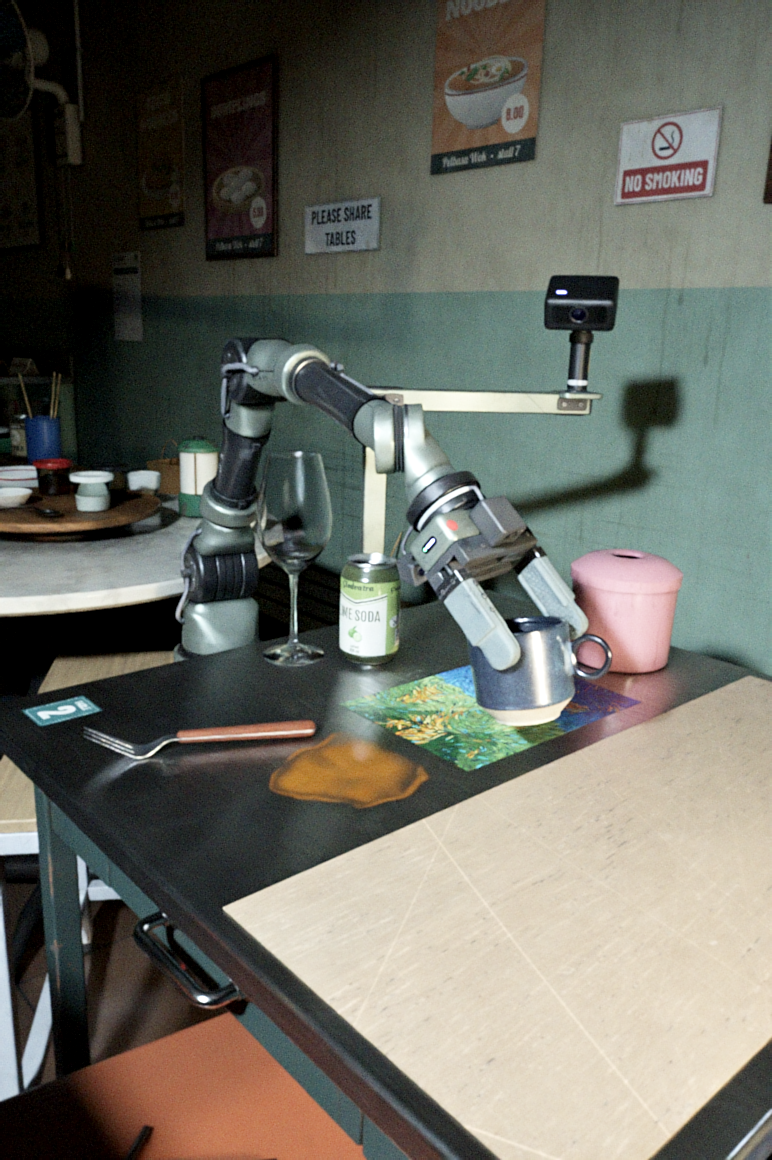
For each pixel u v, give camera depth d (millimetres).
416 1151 425
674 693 952
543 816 696
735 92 1502
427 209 2060
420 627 1140
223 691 919
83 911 1582
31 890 1827
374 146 2158
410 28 2017
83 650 2419
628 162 1662
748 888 612
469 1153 408
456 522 739
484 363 2001
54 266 3622
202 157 2714
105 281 3309
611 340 1750
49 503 1599
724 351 1583
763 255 1507
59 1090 803
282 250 2488
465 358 2041
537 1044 471
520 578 798
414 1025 481
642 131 1632
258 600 2270
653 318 1676
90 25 3108
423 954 537
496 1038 474
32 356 3885
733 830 685
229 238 2649
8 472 1901
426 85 2007
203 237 2775
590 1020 489
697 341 1618
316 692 924
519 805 711
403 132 2081
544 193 1815
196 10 2624
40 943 1672
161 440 3170
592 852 649
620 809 710
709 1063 462
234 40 2509
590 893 601
